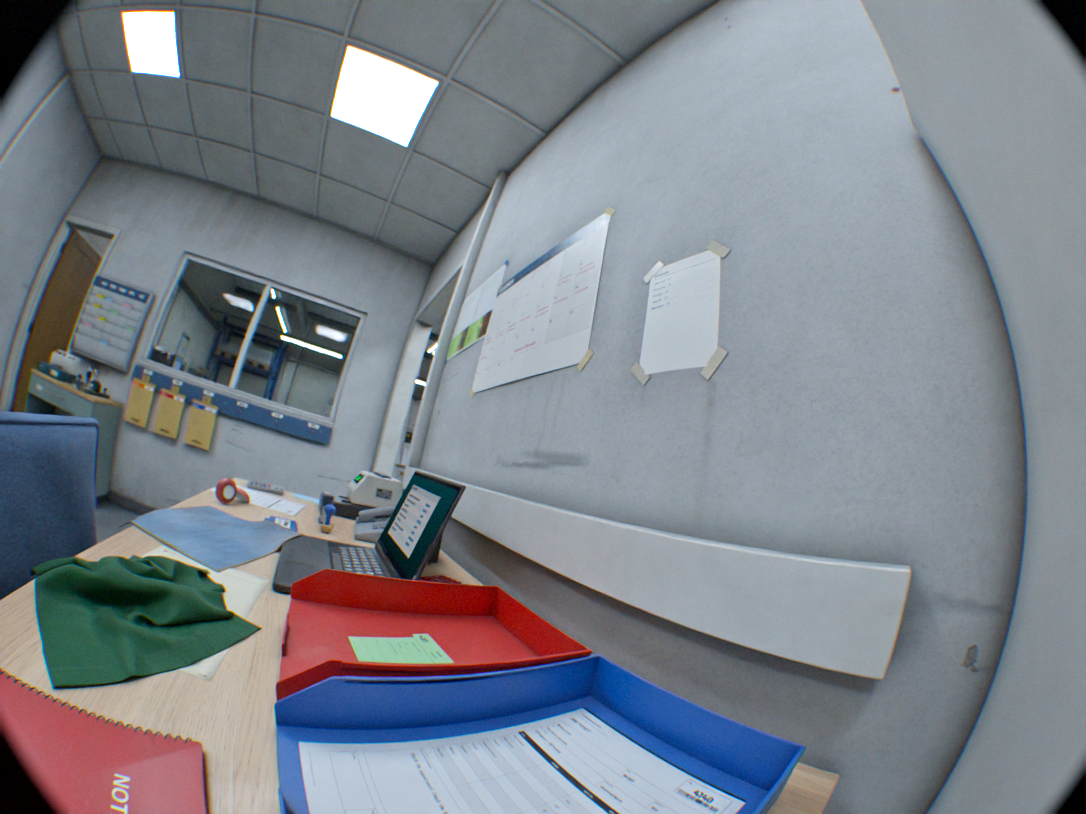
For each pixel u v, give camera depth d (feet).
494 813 0.483
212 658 0.620
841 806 0.443
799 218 1.271
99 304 3.682
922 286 0.791
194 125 3.515
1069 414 0.191
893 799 0.319
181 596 0.702
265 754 0.407
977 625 0.419
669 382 1.731
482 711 0.886
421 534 2.000
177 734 0.278
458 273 6.531
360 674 0.765
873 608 0.647
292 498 3.509
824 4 0.969
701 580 1.138
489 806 0.505
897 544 0.742
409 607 1.613
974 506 0.552
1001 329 0.523
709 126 1.879
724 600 1.041
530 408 2.766
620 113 3.038
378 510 3.270
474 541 2.945
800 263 1.250
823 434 1.060
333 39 2.814
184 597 0.711
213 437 6.091
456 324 5.317
